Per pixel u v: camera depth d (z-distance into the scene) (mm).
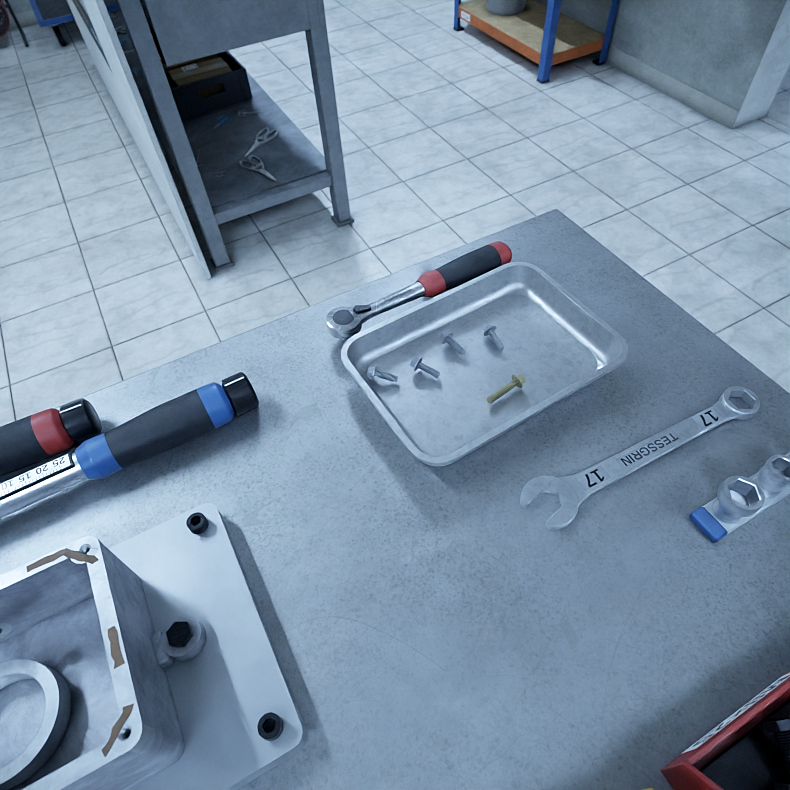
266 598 382
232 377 462
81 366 1735
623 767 317
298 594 383
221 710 328
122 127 2627
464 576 385
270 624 372
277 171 1981
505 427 427
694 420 446
